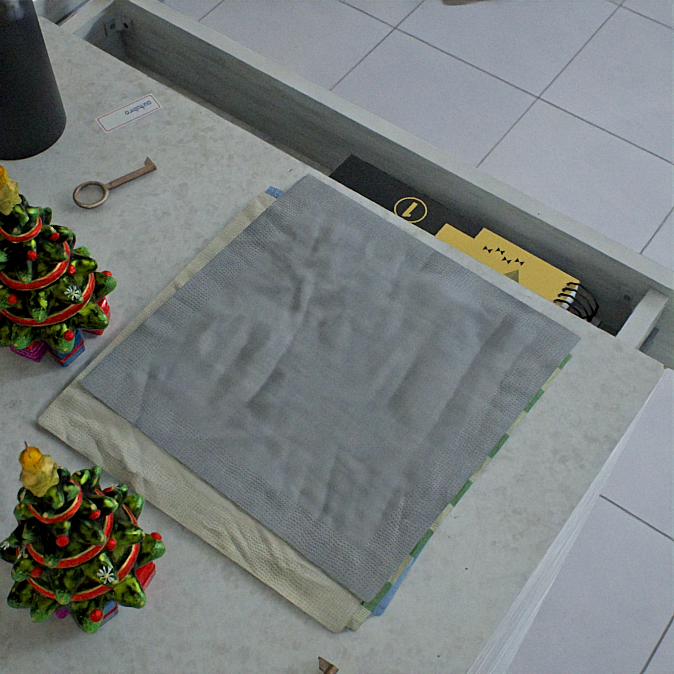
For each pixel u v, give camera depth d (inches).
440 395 26.11
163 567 23.82
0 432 25.69
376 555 23.79
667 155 71.16
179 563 23.87
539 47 76.97
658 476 57.99
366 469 24.97
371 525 24.19
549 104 73.76
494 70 75.62
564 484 25.00
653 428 59.64
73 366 26.74
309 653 22.76
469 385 26.28
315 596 23.32
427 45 77.04
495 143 71.69
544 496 24.82
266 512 24.35
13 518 24.46
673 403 60.54
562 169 70.42
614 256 29.95
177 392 26.11
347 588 23.37
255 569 23.67
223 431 25.51
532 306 27.83
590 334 27.35
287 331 27.14
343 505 24.46
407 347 26.90
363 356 26.75
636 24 78.40
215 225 29.30
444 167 31.79
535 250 31.84
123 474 24.94
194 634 22.98
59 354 26.08
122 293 28.00
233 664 22.63
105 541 20.40
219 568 23.81
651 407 60.39
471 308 27.58
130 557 21.82
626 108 73.58
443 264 28.48
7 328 25.31
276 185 30.12
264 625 23.10
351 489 24.68
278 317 27.38
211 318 27.33
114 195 29.88
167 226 29.27
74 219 29.39
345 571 23.58
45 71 29.18
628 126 72.63
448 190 32.41
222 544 23.98
